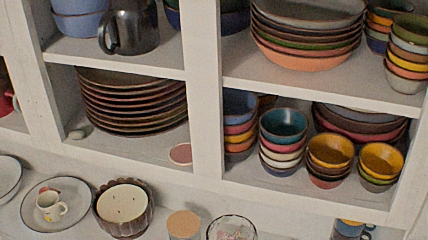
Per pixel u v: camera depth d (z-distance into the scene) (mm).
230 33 724
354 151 687
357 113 698
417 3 736
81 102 954
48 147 882
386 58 581
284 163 710
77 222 1275
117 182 1331
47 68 811
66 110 901
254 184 745
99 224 1220
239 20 709
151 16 690
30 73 760
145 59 702
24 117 849
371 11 659
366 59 683
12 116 939
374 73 646
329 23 557
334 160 715
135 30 684
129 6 662
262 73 652
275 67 666
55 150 879
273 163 718
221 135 702
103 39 676
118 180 1329
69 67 884
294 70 657
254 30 640
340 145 724
